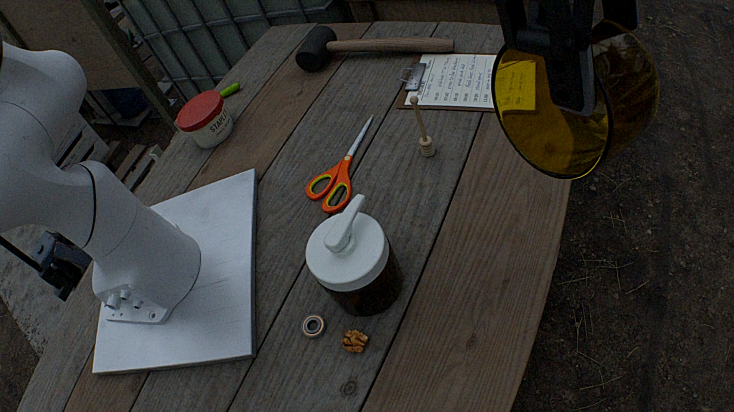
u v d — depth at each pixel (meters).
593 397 1.001
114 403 0.523
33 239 2.345
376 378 0.467
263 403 0.474
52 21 1.583
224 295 0.565
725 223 1.118
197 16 1.205
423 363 0.453
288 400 0.469
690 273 1.085
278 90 0.845
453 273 0.507
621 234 1.257
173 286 0.567
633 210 1.288
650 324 1.055
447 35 0.798
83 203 0.420
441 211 0.563
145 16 1.334
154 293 0.545
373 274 0.441
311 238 0.476
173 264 0.564
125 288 0.528
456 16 0.916
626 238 1.242
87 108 2.871
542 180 0.544
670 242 1.172
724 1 1.794
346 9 1.097
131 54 1.560
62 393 0.558
